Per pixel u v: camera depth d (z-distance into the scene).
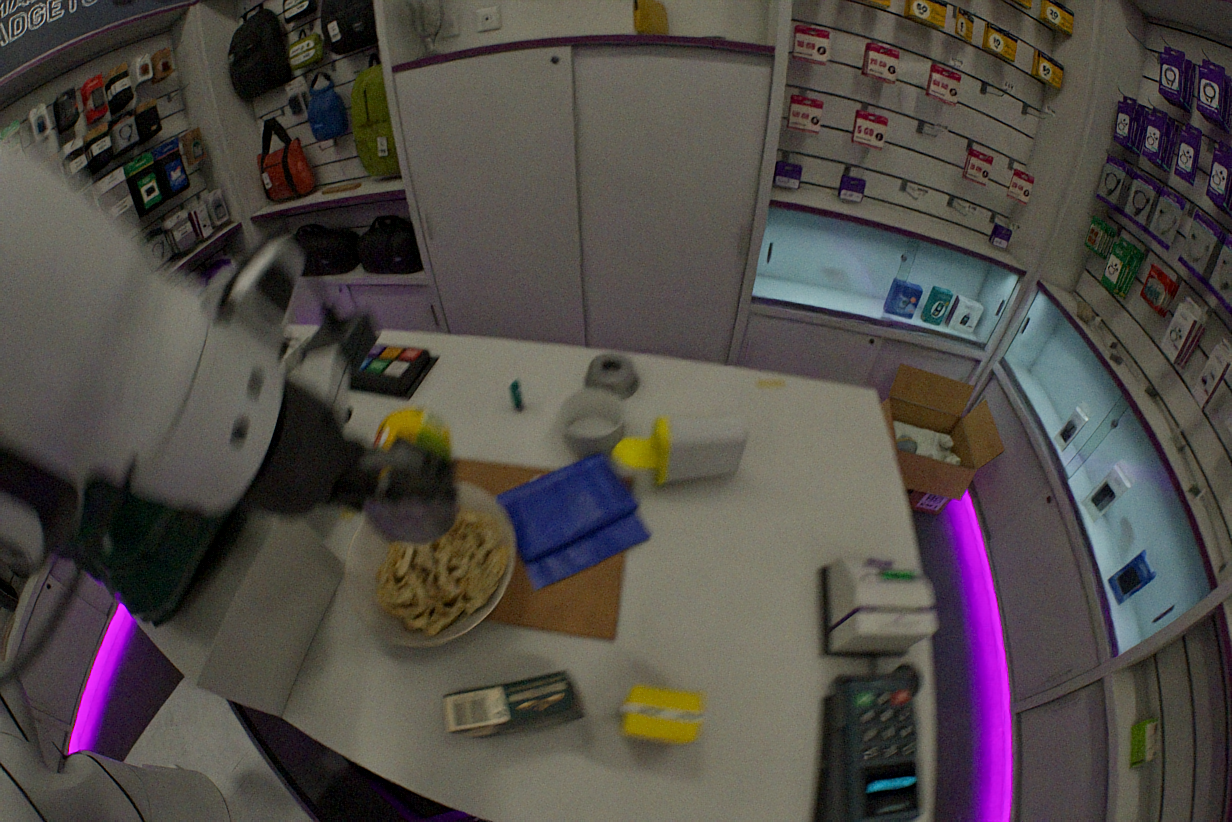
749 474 0.551
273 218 1.644
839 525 0.490
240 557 0.307
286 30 0.991
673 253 1.379
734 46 0.846
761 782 0.293
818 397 0.652
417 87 1.055
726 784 0.296
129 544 0.166
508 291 1.599
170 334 0.095
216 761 0.296
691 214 1.267
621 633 0.413
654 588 0.448
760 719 0.340
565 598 0.437
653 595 0.442
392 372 0.648
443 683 0.368
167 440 0.097
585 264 1.477
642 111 1.060
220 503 0.131
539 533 0.469
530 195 1.301
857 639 0.339
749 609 0.425
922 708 0.315
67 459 0.066
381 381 0.647
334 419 0.197
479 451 0.585
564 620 0.419
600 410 0.615
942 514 1.383
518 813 0.279
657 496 0.532
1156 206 0.404
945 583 1.182
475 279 1.585
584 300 1.588
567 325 1.662
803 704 0.345
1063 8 0.355
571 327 1.666
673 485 0.543
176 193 1.077
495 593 0.401
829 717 0.327
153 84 0.738
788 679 0.366
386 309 1.807
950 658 0.990
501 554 0.427
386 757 0.304
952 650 1.007
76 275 0.052
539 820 0.275
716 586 0.446
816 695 0.350
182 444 0.103
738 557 0.470
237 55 0.932
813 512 0.506
